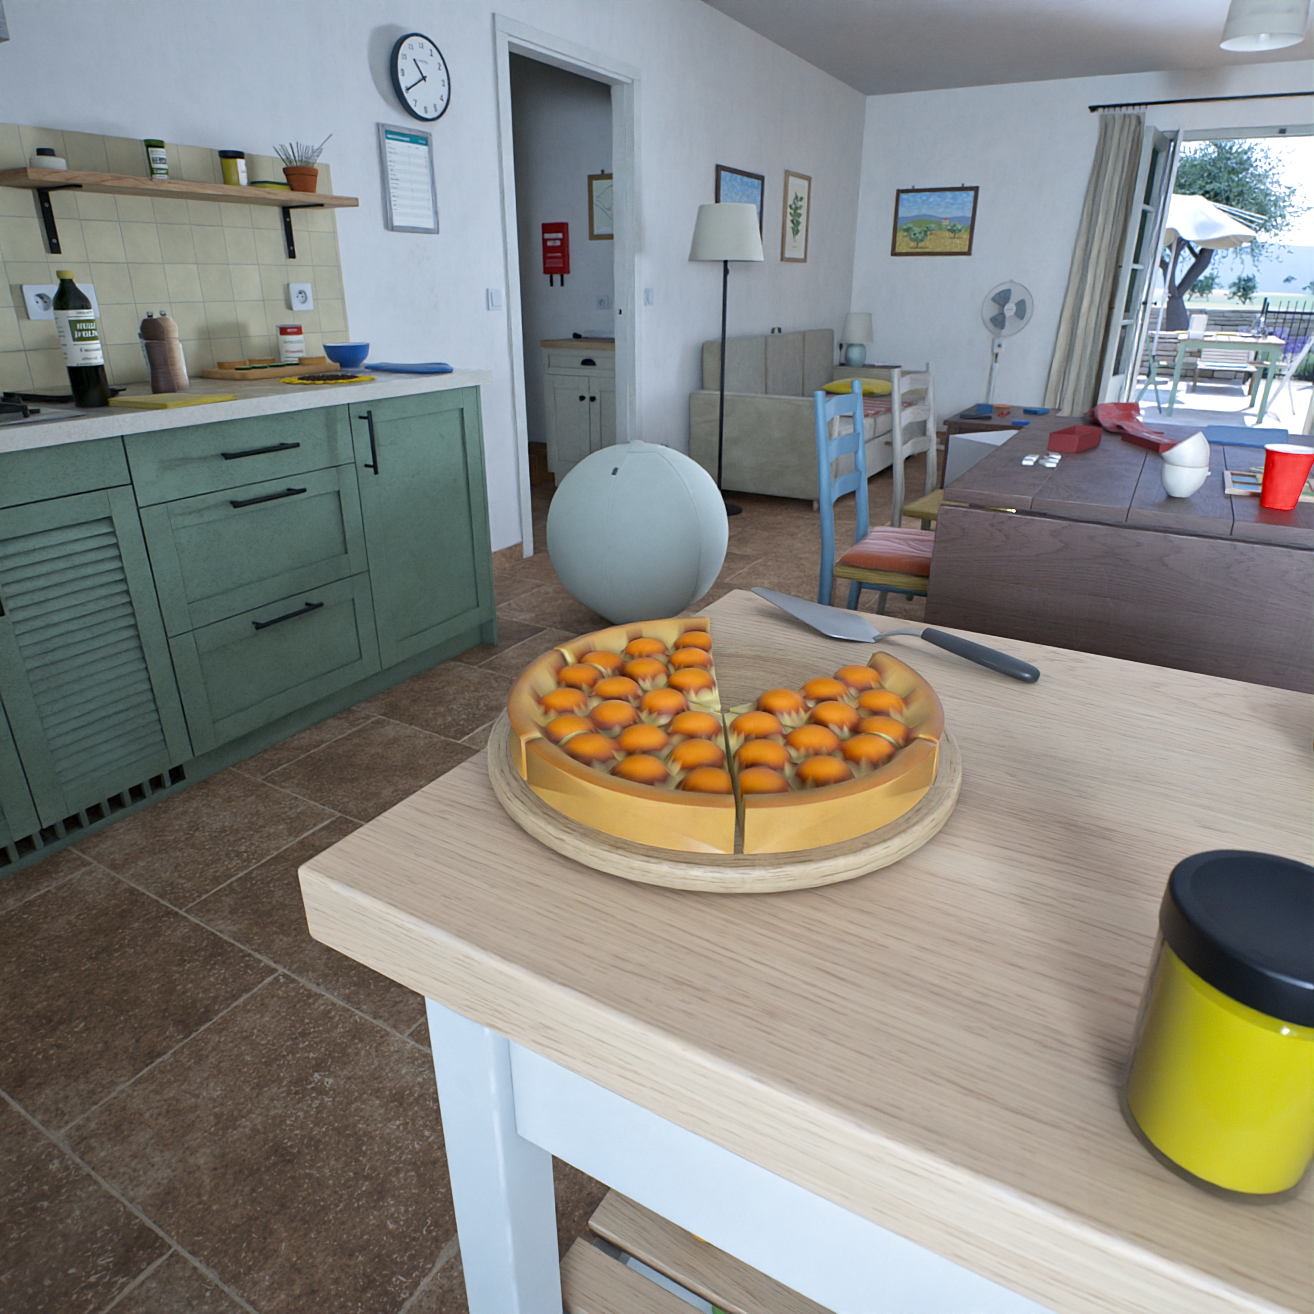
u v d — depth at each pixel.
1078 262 6.052
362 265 2.899
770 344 5.419
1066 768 0.516
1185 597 1.663
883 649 0.686
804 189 5.791
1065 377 6.279
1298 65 5.191
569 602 3.411
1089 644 1.777
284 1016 1.468
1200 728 0.563
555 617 3.257
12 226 2.007
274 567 2.176
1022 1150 0.285
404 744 2.352
